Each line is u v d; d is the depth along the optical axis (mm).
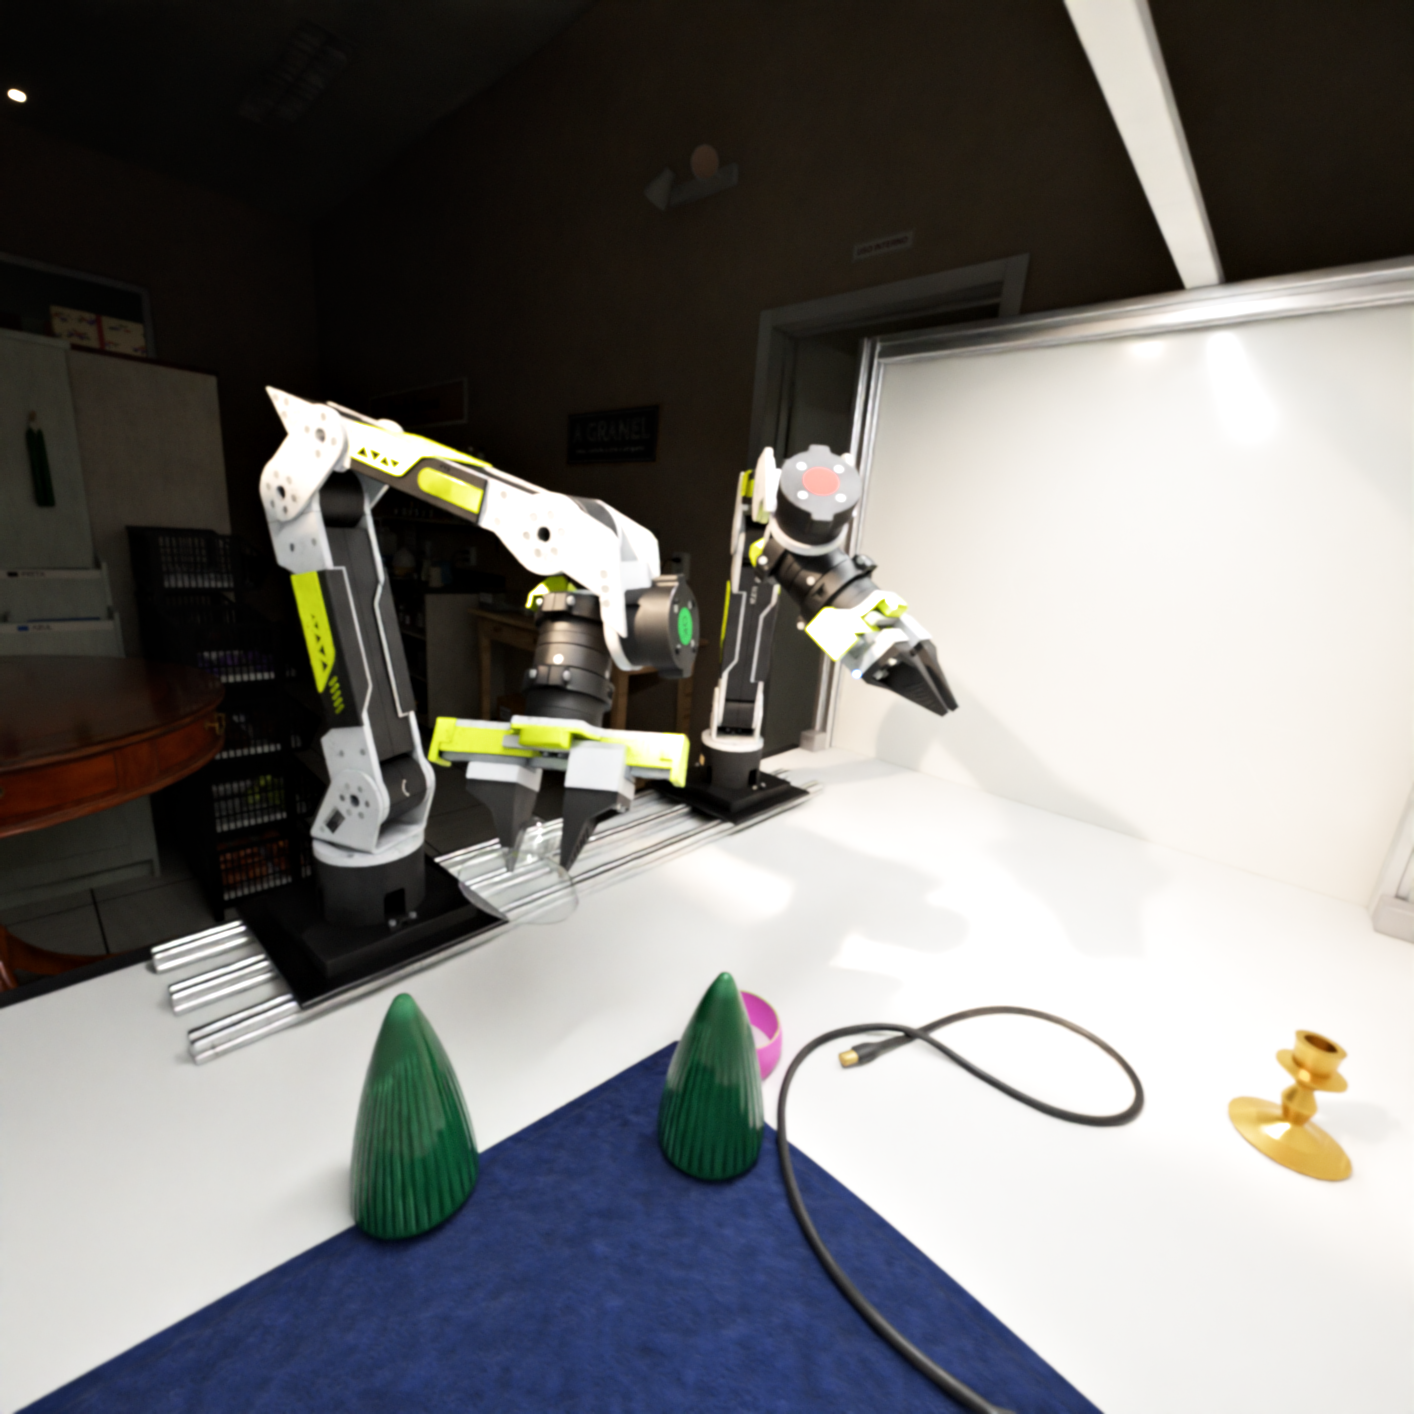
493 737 477
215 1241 374
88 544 2334
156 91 3735
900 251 2098
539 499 452
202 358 5081
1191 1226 425
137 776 1325
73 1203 388
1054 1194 439
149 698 1506
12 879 2027
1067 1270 393
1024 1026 595
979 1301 369
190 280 4932
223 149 4302
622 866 782
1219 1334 366
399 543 4972
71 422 2236
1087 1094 524
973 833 1000
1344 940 779
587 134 3014
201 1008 543
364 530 580
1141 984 668
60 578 2190
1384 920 797
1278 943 762
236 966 567
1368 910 853
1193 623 947
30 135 4234
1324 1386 346
